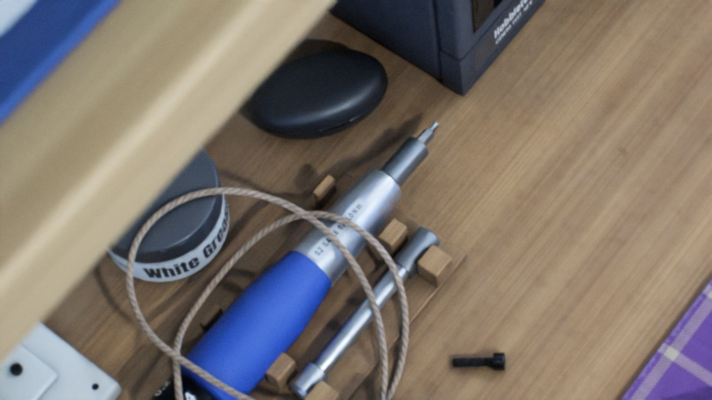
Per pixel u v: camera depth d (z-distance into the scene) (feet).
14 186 0.673
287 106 2.498
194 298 2.456
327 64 2.523
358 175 2.524
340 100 2.495
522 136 2.528
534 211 2.467
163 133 0.693
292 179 2.532
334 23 2.657
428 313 2.408
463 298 2.413
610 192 2.469
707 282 2.387
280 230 2.494
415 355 2.379
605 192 2.470
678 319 2.365
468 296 2.414
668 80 2.548
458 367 2.357
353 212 2.397
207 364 2.280
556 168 2.497
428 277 2.397
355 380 2.357
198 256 2.435
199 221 2.379
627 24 2.602
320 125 2.502
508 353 2.367
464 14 2.375
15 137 0.683
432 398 2.347
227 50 0.700
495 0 2.433
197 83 0.694
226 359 2.285
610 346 2.357
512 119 2.543
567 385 2.336
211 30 0.698
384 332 2.387
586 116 2.533
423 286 2.414
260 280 2.356
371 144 2.547
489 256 2.440
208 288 2.408
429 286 2.413
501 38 2.547
